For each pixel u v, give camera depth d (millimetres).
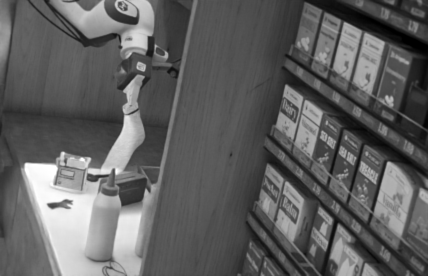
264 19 1431
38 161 2571
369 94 1200
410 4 1127
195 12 1392
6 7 2858
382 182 1150
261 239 1457
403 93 1125
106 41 2561
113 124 3055
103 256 1991
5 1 2851
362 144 1209
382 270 1159
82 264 1967
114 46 2989
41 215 2188
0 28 2875
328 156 1292
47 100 2981
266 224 1469
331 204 1255
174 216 1502
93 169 2543
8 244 2590
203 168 1488
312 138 1344
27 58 2913
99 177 2478
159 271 1529
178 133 1452
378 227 1149
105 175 2493
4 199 2746
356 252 1199
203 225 1525
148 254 1511
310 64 1381
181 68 1427
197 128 1460
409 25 1111
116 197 1968
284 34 1450
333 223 1306
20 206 2455
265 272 1455
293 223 1377
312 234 1363
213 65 1431
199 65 1423
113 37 2547
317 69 1349
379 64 1186
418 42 1532
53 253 2011
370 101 1201
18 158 2562
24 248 2334
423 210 1061
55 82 2969
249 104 1474
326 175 1292
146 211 2025
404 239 1103
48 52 2927
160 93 3096
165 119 3134
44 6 2873
